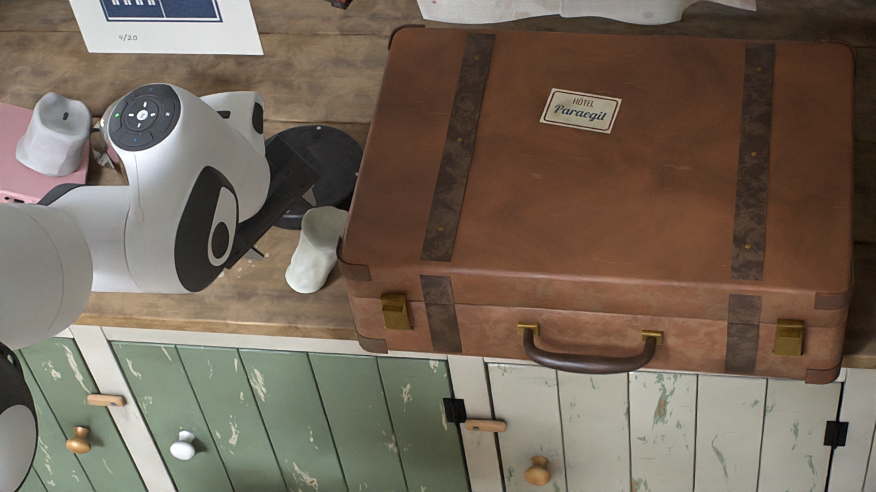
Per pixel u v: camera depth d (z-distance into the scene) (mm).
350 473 2088
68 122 1899
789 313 1585
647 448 1926
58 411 2083
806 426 1837
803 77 1717
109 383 2006
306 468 2095
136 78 2071
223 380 1957
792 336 1585
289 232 1885
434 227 1661
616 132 1706
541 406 1891
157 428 2076
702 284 1578
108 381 2002
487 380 1875
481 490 2067
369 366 1883
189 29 1326
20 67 2115
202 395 1993
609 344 1680
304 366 1904
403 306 1674
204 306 1838
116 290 1480
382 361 1869
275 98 2016
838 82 1706
